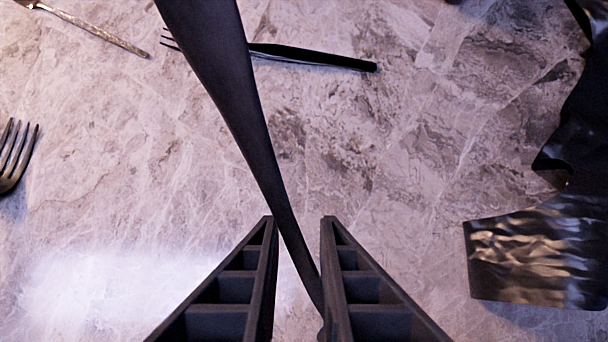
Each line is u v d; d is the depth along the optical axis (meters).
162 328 0.082
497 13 0.404
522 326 0.331
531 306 0.336
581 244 0.278
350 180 0.353
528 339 0.329
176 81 0.367
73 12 0.378
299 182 0.351
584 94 0.378
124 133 0.353
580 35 0.403
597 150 0.351
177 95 0.364
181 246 0.332
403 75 0.381
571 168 0.339
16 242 0.326
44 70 0.363
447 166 0.362
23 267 0.321
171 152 0.351
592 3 0.381
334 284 0.098
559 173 0.326
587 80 0.376
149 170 0.346
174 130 0.356
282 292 0.328
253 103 0.113
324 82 0.375
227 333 0.090
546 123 0.377
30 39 0.369
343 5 0.396
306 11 0.392
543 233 0.293
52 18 0.376
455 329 0.328
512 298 0.296
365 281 0.102
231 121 0.116
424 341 0.085
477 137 0.370
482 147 0.368
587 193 0.288
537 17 0.405
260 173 0.122
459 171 0.361
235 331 0.090
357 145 0.362
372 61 0.383
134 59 0.370
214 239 0.335
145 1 0.385
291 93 0.370
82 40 0.372
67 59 0.367
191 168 0.348
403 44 0.389
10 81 0.358
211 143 0.355
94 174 0.343
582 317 0.336
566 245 0.282
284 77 0.374
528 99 0.382
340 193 0.350
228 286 0.103
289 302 0.326
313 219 0.343
